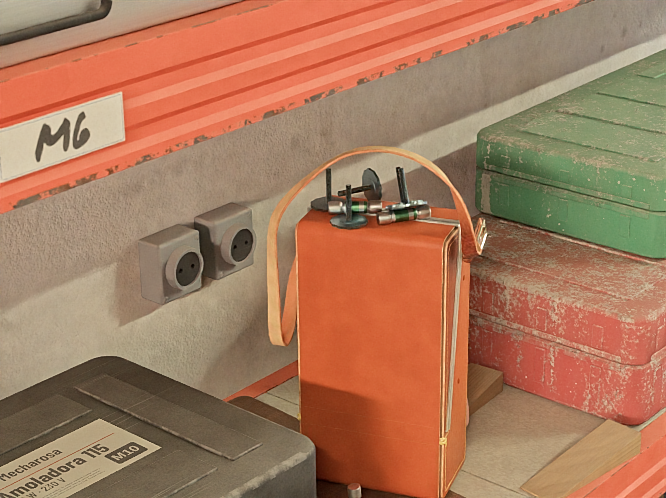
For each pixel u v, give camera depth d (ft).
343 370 5.246
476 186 6.519
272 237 5.041
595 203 6.136
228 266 6.119
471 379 6.026
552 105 6.753
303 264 5.149
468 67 7.278
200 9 3.439
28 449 4.705
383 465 5.331
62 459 4.645
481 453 5.640
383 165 6.951
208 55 3.416
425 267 4.997
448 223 5.067
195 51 3.382
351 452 5.357
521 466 5.553
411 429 5.239
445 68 7.138
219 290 6.300
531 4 4.384
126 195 5.768
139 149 3.323
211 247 6.051
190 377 6.292
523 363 6.001
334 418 5.330
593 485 5.430
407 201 5.074
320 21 3.681
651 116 6.569
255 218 6.364
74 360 5.767
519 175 6.332
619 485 5.556
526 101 7.739
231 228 6.058
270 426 4.816
